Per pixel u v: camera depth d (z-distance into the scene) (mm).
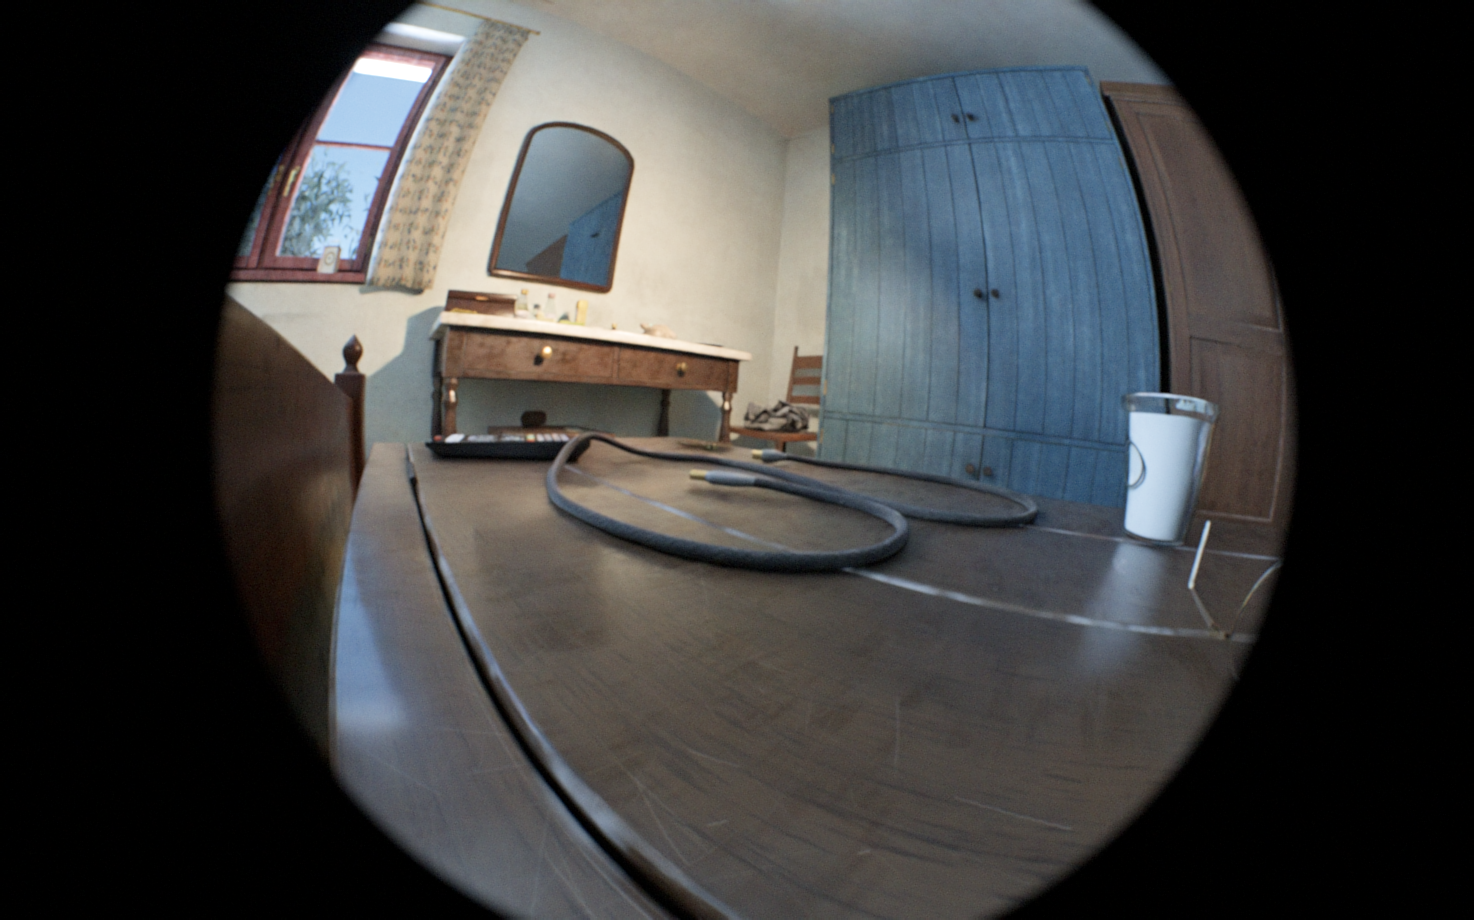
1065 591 127
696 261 2001
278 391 98
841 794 50
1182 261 682
